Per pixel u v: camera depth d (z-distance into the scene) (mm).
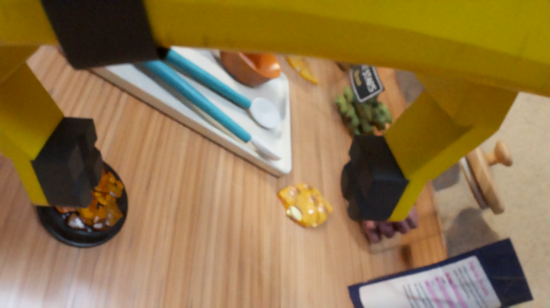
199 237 244
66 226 171
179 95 283
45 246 161
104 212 187
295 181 367
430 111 77
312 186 389
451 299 301
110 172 206
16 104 63
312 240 346
